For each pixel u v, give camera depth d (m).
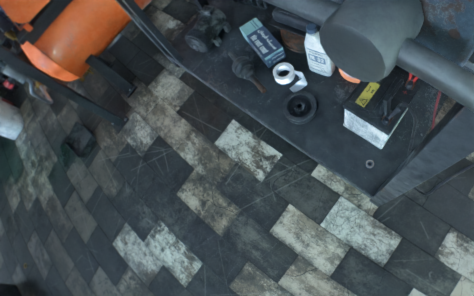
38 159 1.153
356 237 0.981
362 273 0.939
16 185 1.107
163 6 1.435
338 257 0.961
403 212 1.001
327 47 0.098
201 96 1.198
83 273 0.949
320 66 0.986
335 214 1.011
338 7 0.089
